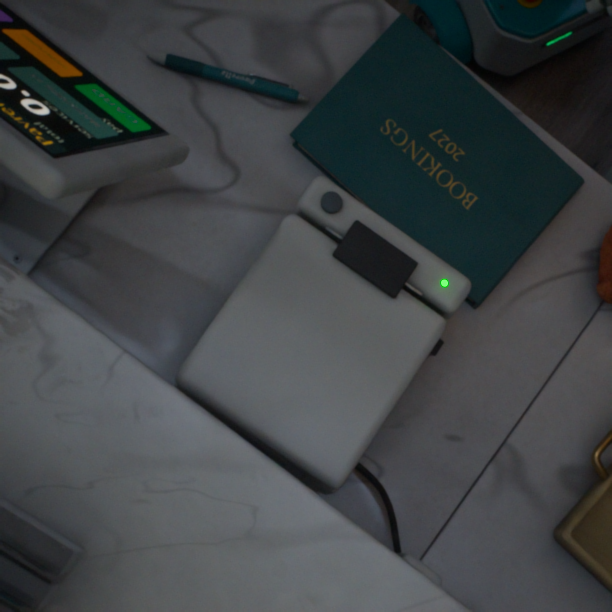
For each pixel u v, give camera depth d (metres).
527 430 0.872
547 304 0.883
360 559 0.641
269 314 0.717
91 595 0.613
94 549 0.616
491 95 0.869
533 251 0.885
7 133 0.543
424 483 0.854
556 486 0.872
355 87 0.851
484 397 0.868
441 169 0.858
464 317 0.870
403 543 0.848
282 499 0.636
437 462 0.857
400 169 0.852
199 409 0.632
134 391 0.626
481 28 1.674
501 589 0.858
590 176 0.898
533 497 0.868
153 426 0.627
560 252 0.889
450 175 0.858
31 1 0.832
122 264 0.828
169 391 0.630
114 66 0.838
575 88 1.868
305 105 0.862
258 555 0.631
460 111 0.864
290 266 0.722
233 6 0.858
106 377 0.624
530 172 0.870
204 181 0.843
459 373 0.866
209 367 0.708
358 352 0.725
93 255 0.825
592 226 0.895
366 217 0.738
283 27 0.864
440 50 0.865
